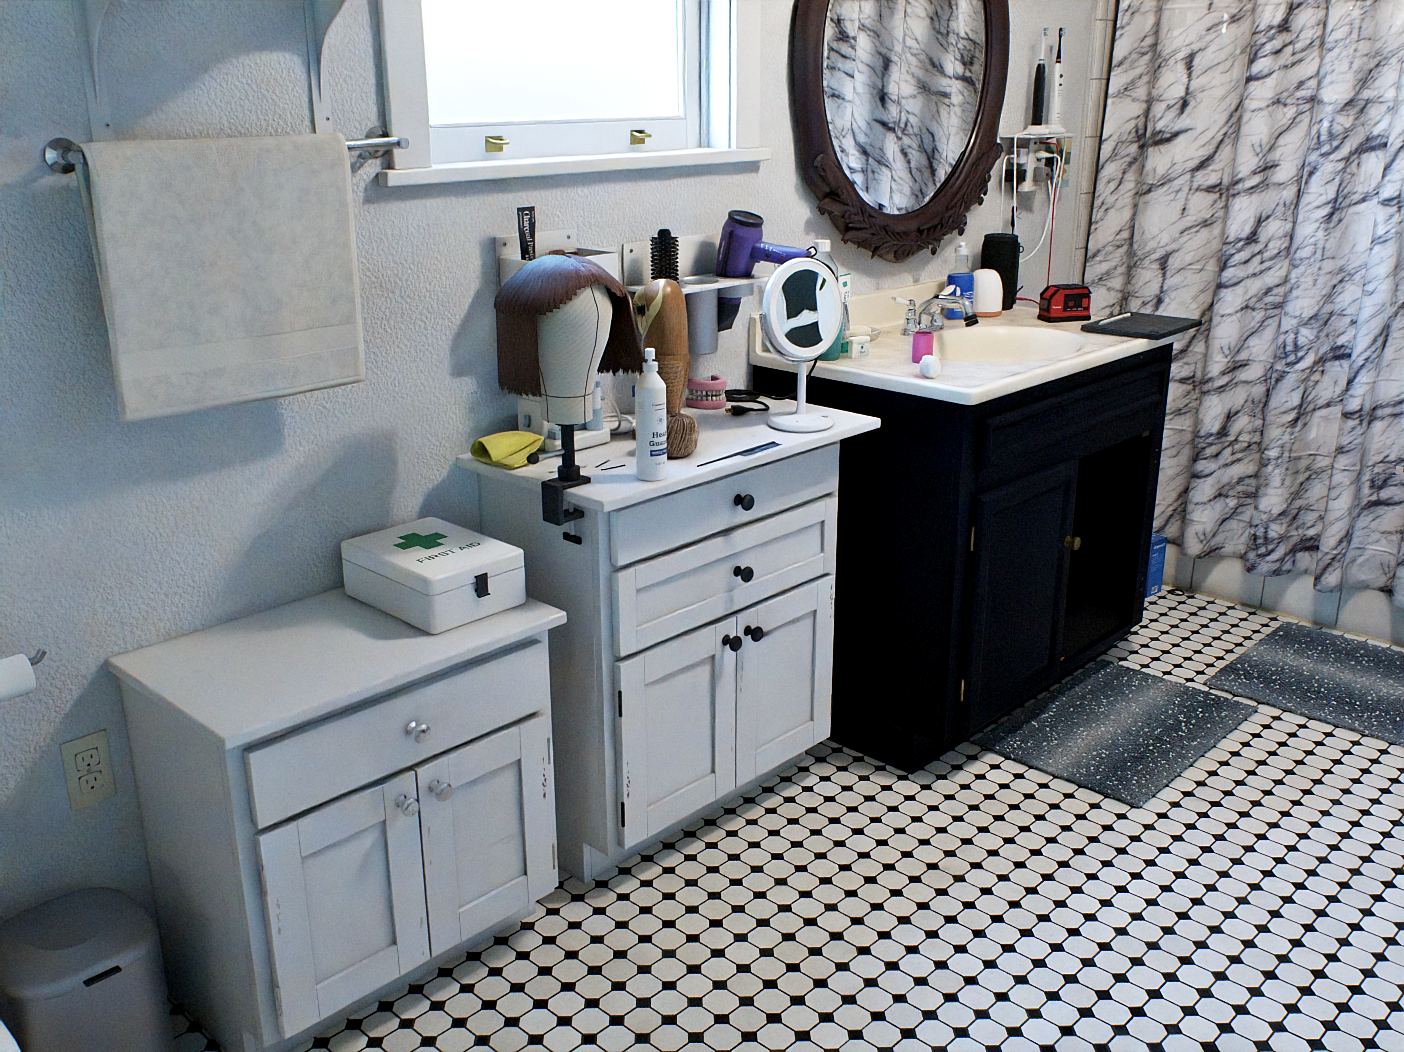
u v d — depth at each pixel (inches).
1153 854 101.33
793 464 99.51
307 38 78.60
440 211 88.26
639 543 89.14
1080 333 122.07
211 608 82.46
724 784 102.07
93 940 73.38
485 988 86.75
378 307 86.43
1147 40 144.05
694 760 99.20
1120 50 143.99
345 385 85.92
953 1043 81.61
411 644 79.75
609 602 89.37
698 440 97.18
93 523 75.86
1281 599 145.66
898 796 109.69
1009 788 110.84
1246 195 135.95
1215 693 127.68
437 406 91.59
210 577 81.95
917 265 129.57
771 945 90.93
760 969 88.49
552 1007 84.95
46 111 69.22
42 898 78.58
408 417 90.04
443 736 80.09
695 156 102.68
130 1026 74.08
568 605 91.33
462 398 93.00
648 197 101.65
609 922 93.49
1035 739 118.06
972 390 99.68
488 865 85.70
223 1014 79.88
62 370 72.73
